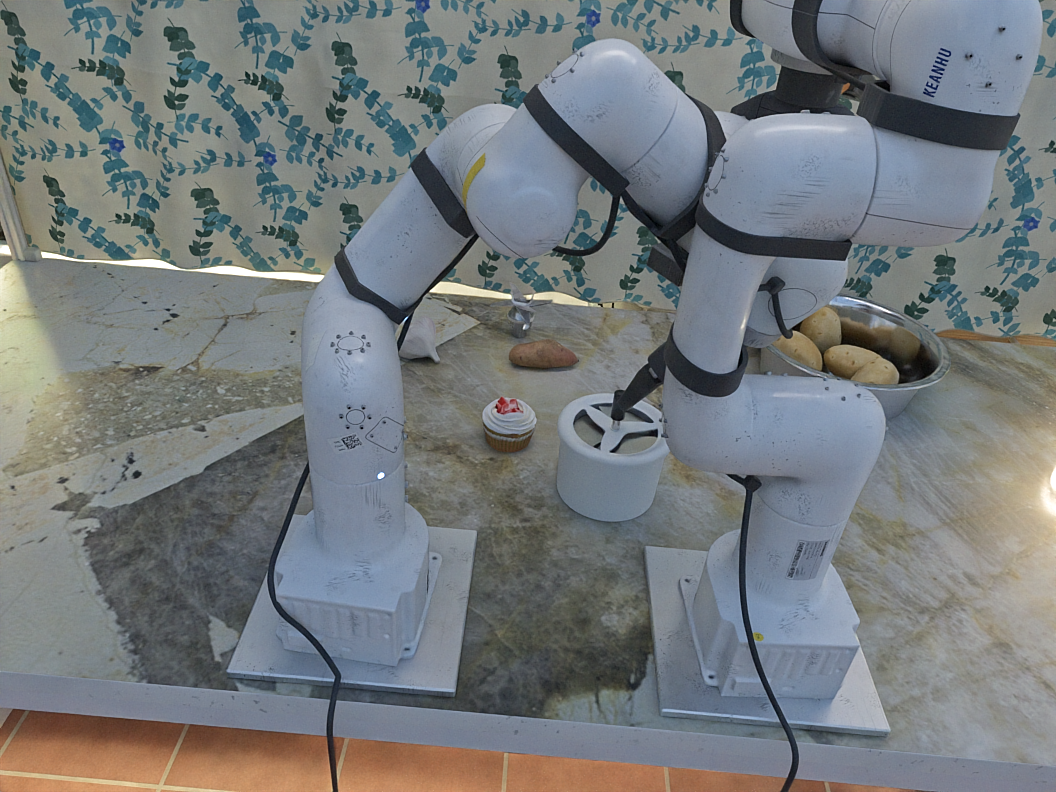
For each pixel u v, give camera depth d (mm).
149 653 730
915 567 889
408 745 1524
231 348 1148
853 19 548
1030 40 458
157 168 1249
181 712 744
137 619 759
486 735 740
